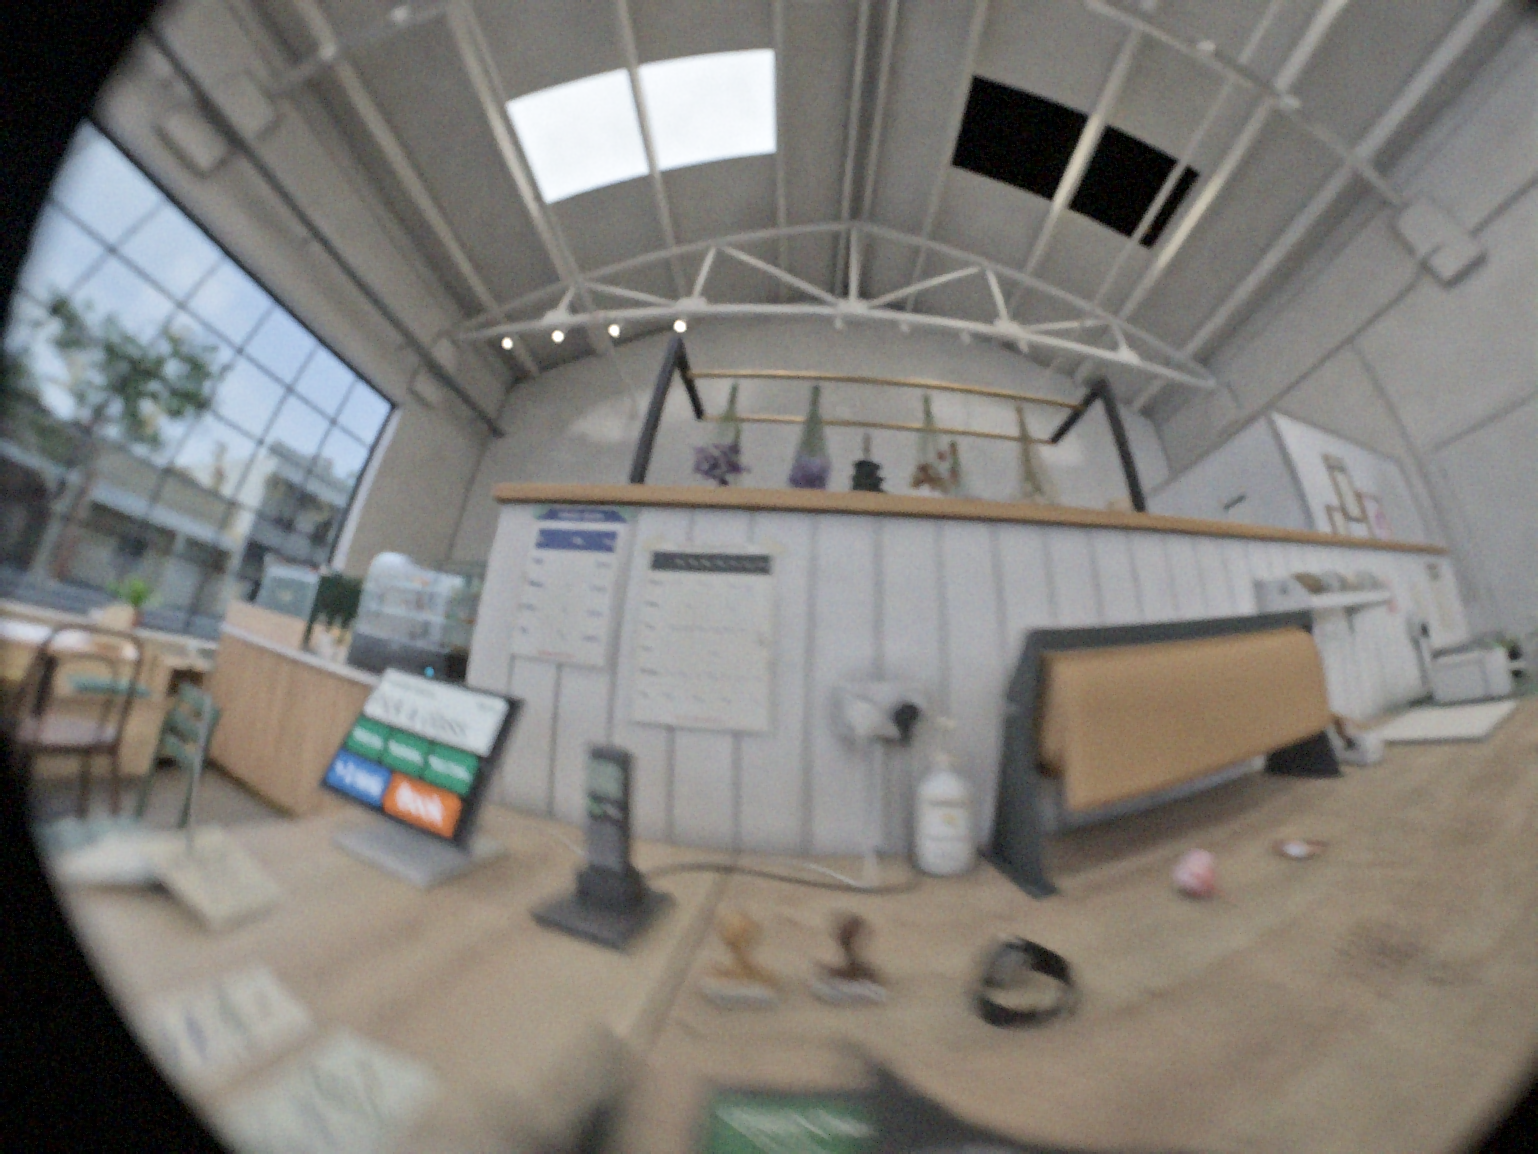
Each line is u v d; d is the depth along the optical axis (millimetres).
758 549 652
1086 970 200
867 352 4922
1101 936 239
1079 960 214
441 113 1599
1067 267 3872
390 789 242
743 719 559
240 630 1066
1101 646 456
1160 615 673
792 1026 170
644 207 3300
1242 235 2573
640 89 2168
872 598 643
